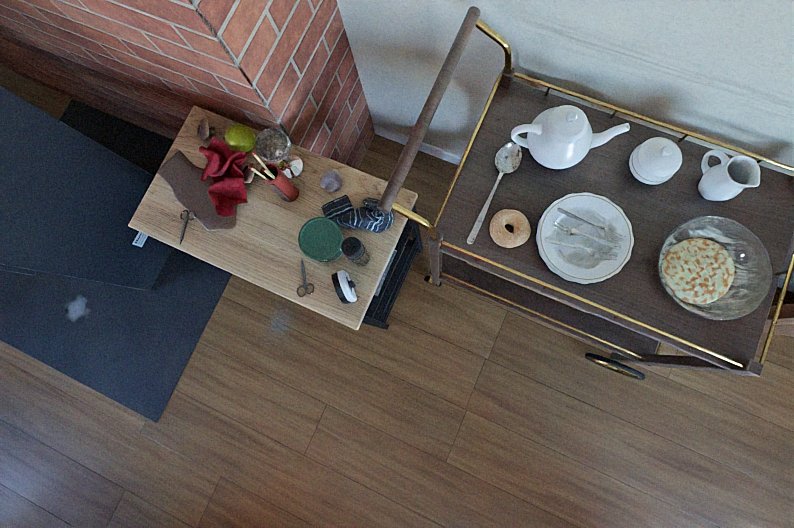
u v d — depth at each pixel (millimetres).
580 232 917
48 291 1759
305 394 1610
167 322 1696
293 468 1566
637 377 1434
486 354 1587
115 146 1857
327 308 1014
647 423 1502
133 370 1672
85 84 1556
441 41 1077
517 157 973
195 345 1671
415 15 1028
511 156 980
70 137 1173
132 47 990
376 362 1612
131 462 1615
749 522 1424
